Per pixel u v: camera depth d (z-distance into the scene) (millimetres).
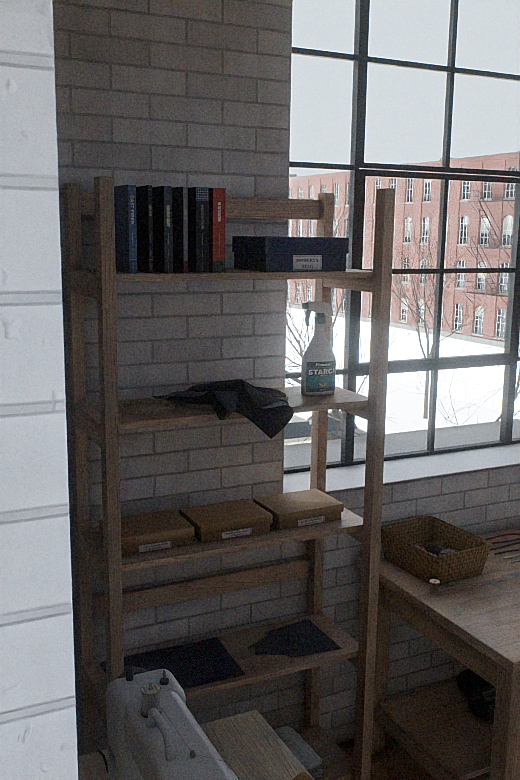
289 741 2569
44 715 532
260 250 2121
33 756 533
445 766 2464
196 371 2383
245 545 2195
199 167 2278
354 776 2499
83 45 2085
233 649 2431
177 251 2042
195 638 2541
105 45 2109
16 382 486
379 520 2320
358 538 2383
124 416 2047
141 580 2424
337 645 2455
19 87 458
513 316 3149
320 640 2484
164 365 2336
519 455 3097
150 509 2396
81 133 2121
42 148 469
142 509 2385
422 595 2468
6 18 449
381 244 2168
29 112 462
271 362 2487
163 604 2446
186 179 2267
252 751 1653
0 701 517
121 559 1991
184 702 1354
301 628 2558
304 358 2320
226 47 2251
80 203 2106
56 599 521
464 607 2392
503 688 2174
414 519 2809
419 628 2535
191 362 2371
